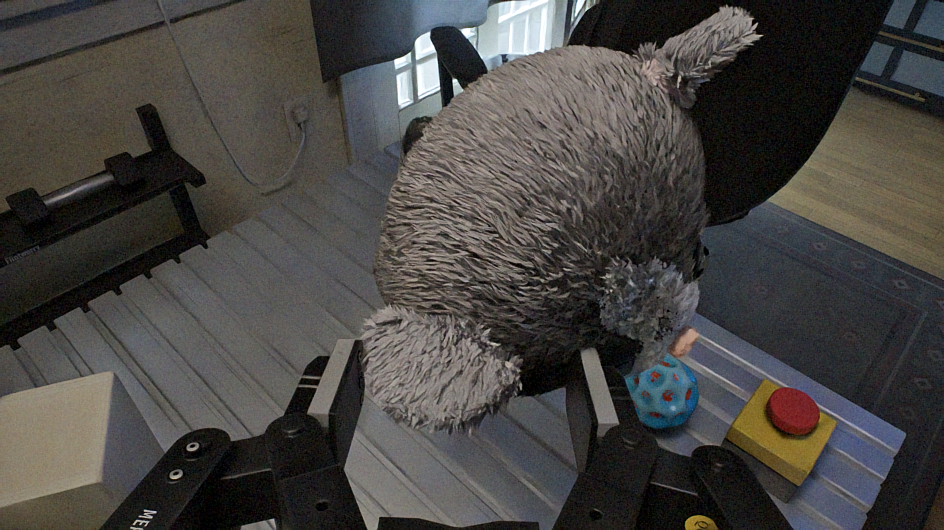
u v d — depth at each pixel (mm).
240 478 135
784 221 1967
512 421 616
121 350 677
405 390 164
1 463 344
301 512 114
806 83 892
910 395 1494
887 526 1261
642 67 188
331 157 1771
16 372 639
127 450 384
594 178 163
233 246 784
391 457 578
